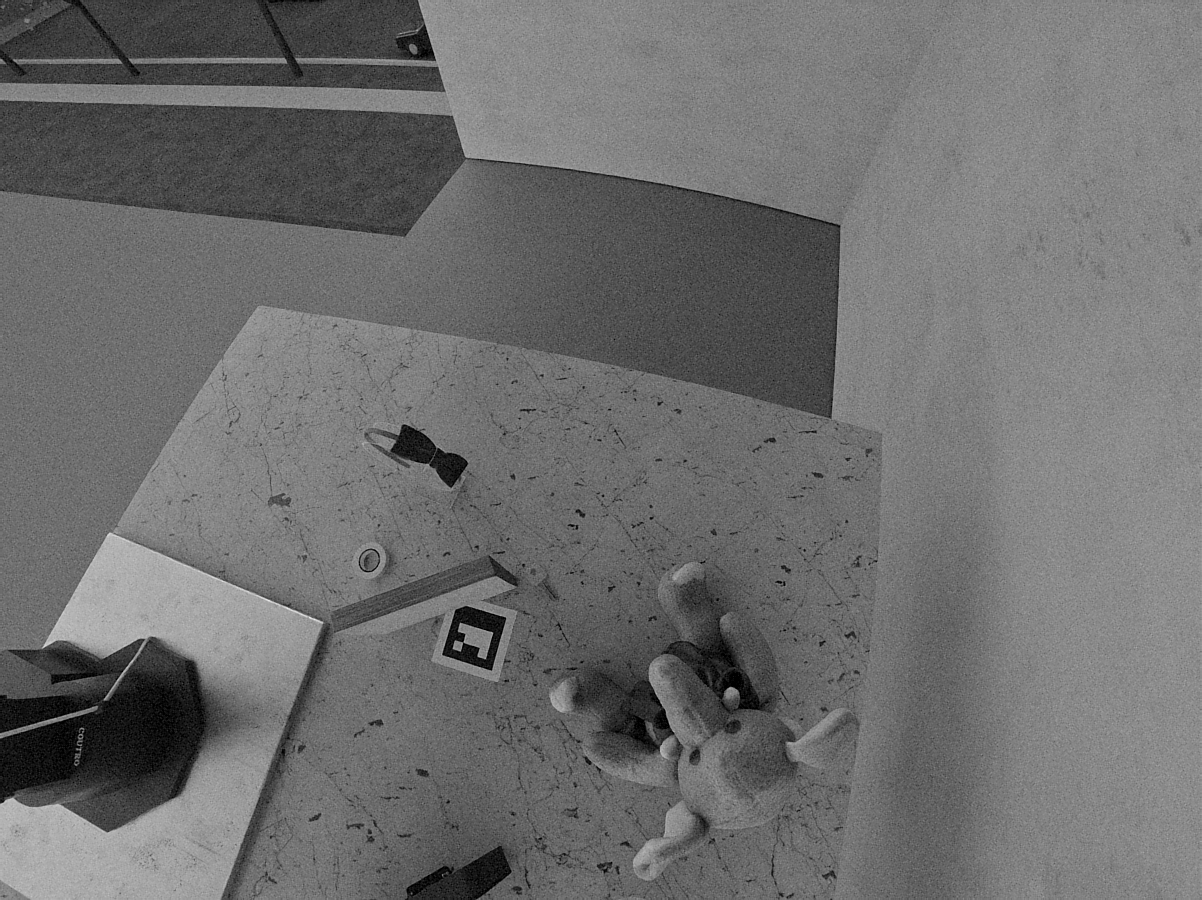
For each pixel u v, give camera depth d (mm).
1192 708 278
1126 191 431
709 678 380
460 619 489
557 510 537
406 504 539
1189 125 362
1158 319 375
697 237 1775
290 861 389
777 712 451
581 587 504
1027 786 396
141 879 365
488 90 1666
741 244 1763
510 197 1888
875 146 1462
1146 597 336
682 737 308
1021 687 446
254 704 435
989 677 499
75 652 441
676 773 350
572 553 518
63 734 346
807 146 1550
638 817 414
